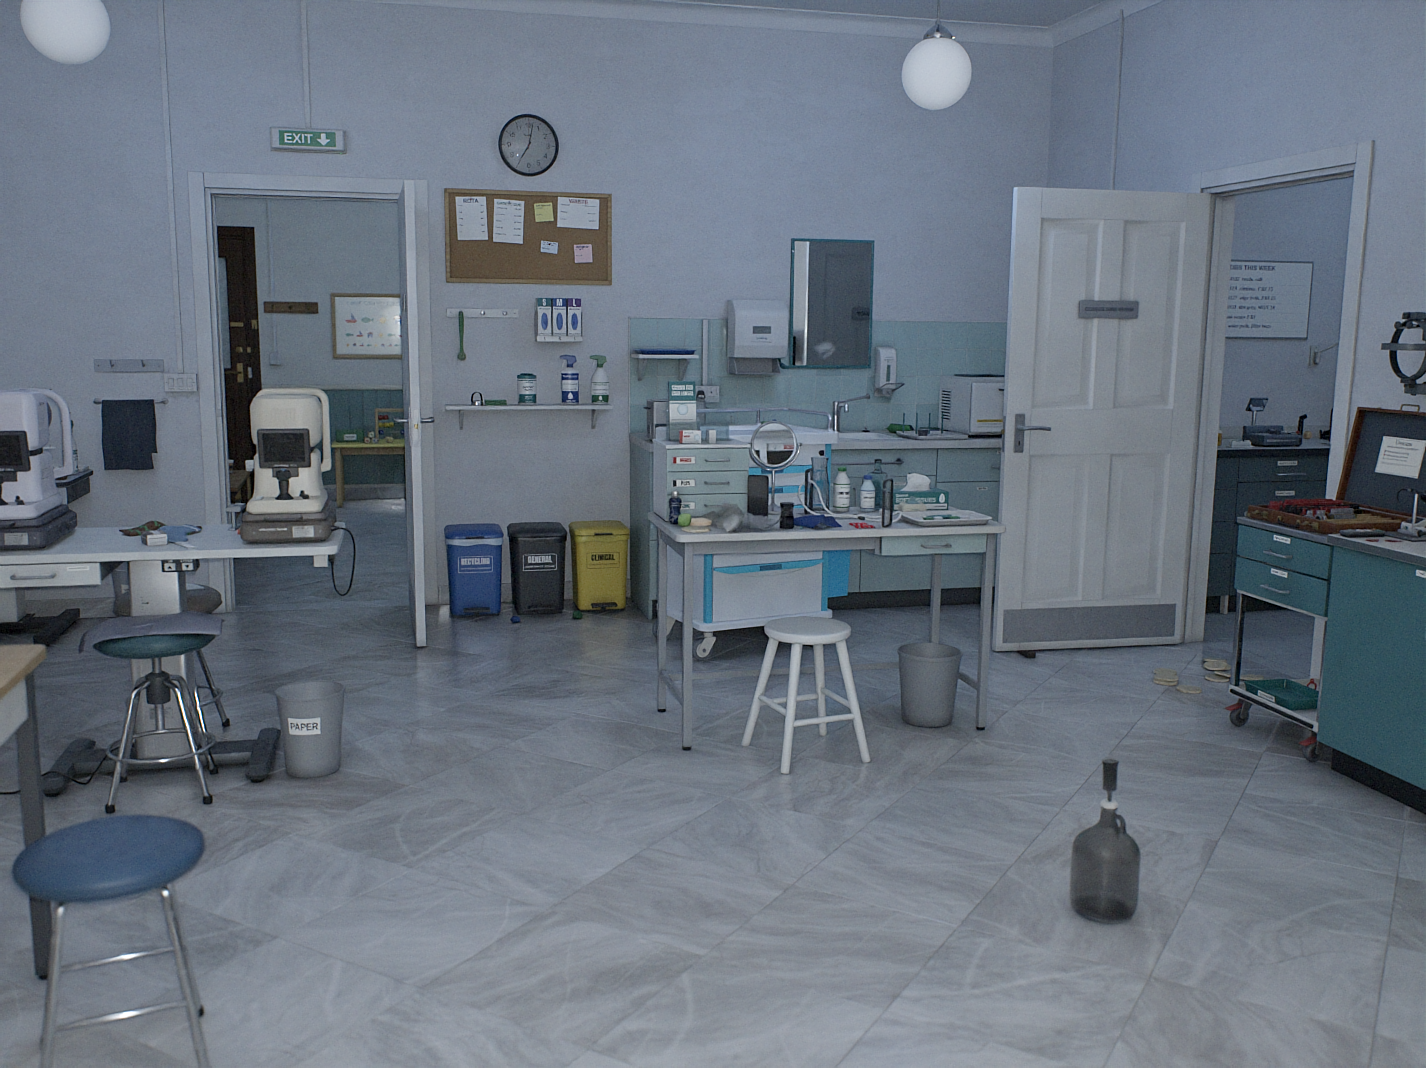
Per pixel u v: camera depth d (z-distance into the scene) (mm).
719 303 6749
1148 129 6092
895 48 6753
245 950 2970
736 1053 2571
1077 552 5780
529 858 3498
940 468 6564
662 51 6478
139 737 4097
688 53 6510
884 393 6946
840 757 4347
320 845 3571
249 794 3950
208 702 4378
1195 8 5708
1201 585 5978
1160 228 5612
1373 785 4092
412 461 5610
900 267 6949
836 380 6955
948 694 4664
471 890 3297
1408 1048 2614
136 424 6094
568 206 6479
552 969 2898
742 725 4684
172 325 6149
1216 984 2863
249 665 5430
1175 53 5864
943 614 6536
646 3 6376
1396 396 4609
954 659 4633
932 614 5033
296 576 7335
